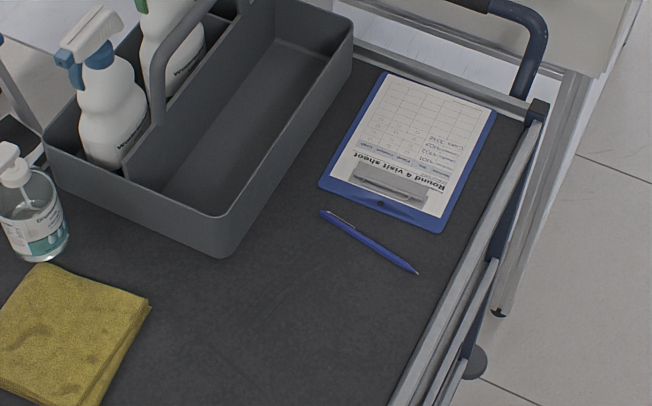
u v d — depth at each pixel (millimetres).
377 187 1230
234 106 1306
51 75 2560
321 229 1196
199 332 1107
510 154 1273
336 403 1060
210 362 1085
